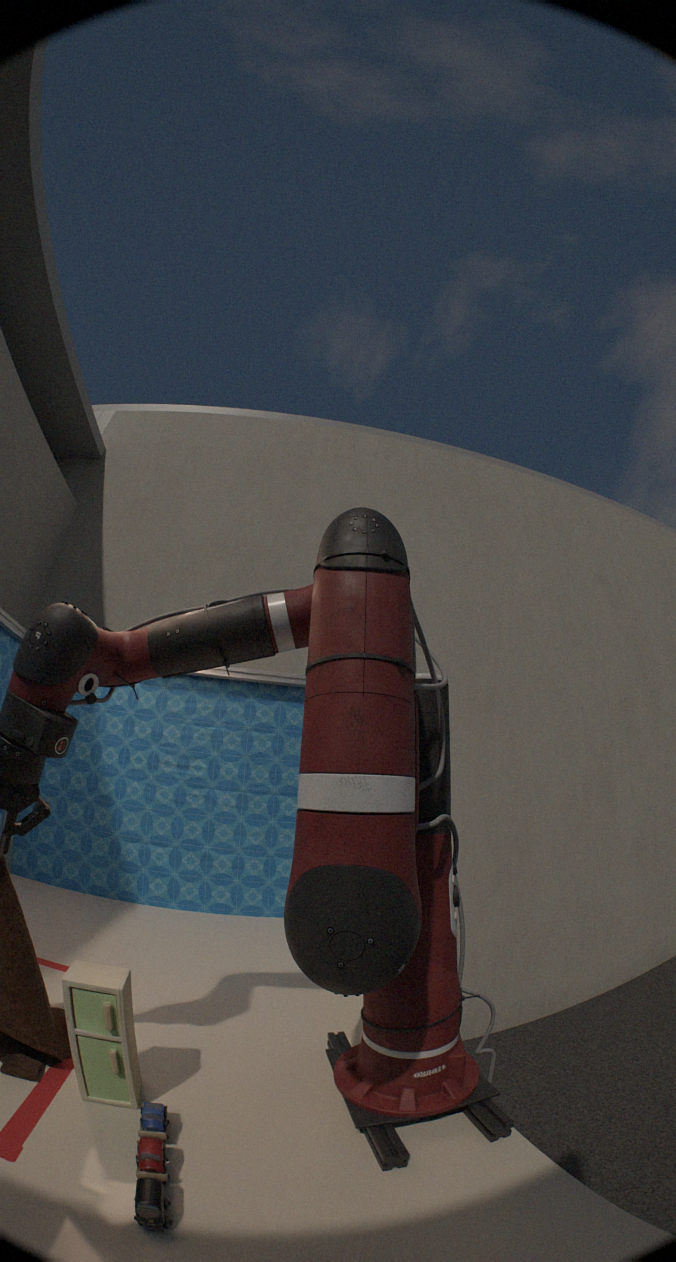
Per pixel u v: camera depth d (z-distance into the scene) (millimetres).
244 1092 325
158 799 1290
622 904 1655
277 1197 132
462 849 1650
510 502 2521
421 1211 108
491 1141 206
